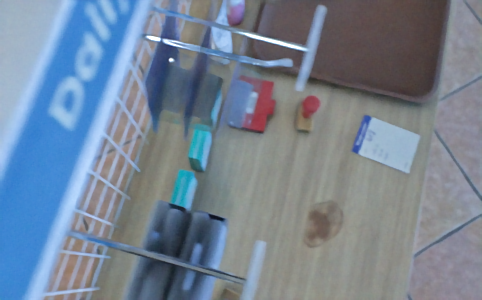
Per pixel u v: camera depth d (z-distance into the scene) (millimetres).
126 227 739
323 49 828
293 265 730
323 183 766
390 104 806
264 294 718
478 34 1864
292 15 844
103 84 281
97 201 1649
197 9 846
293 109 800
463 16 1884
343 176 770
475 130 1756
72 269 1586
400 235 747
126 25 293
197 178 763
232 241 738
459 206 1677
